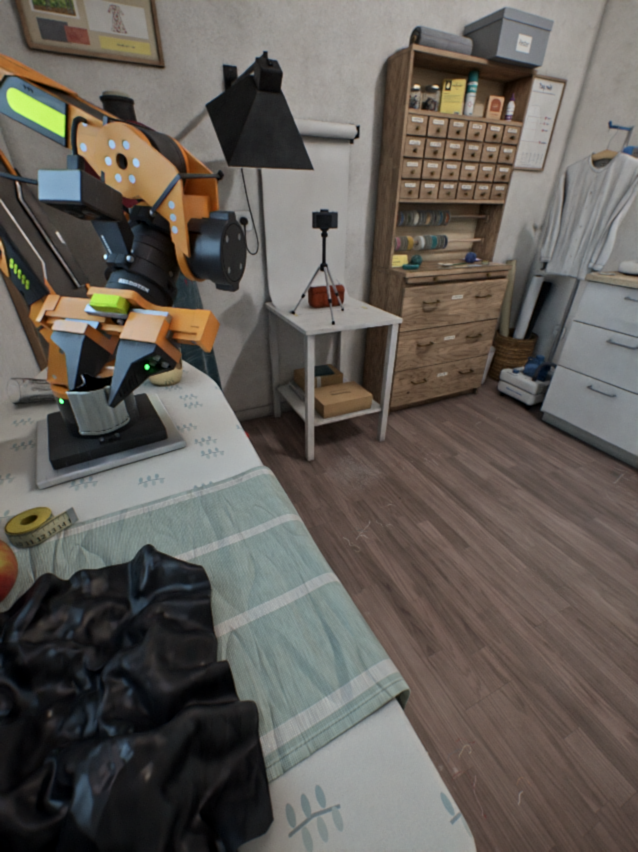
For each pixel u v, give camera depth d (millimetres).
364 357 2577
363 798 224
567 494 1814
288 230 1942
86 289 470
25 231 418
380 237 2122
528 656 1162
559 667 1135
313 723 254
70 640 274
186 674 249
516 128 2038
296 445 2154
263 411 2420
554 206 2213
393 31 1752
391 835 211
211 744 227
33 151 1436
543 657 1160
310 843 208
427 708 1040
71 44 1346
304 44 1634
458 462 2029
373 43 1741
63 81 1384
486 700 1058
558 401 2242
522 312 2638
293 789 227
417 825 214
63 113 322
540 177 2496
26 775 207
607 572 1431
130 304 347
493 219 2317
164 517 418
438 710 1036
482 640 1203
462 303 2260
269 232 1907
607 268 2397
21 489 458
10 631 274
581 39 2164
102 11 1340
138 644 269
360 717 257
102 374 514
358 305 2048
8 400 659
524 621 1259
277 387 2317
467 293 2239
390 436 2247
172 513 424
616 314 1873
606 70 2187
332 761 238
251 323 2122
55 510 428
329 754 241
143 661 246
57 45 1333
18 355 993
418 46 1644
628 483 1891
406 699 286
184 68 1507
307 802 222
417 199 1987
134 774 195
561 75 2216
